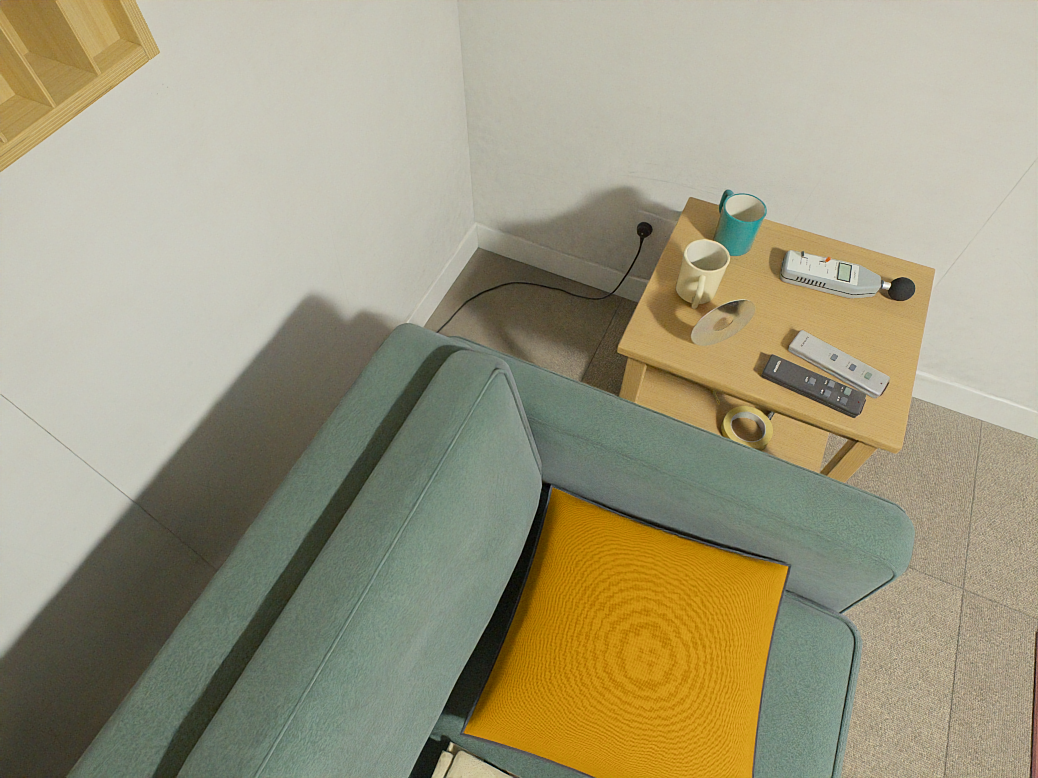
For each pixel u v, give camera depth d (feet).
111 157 2.863
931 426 5.852
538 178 5.957
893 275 4.348
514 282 6.725
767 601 3.347
